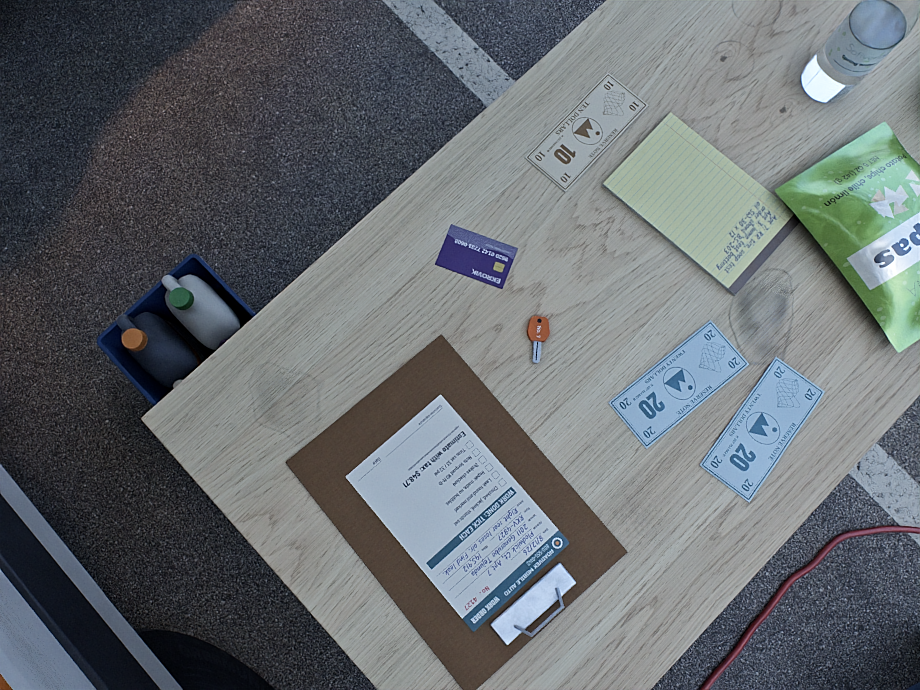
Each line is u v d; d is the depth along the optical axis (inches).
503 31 71.57
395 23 71.84
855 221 29.68
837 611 60.48
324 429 30.11
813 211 30.50
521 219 31.90
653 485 29.55
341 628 28.54
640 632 28.43
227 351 30.81
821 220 30.36
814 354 30.59
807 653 59.84
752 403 30.15
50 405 64.46
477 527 29.12
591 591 28.75
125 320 55.55
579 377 30.47
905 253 29.21
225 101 70.28
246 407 30.32
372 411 30.13
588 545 28.99
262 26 71.89
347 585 28.86
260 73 70.86
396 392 30.28
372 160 68.93
